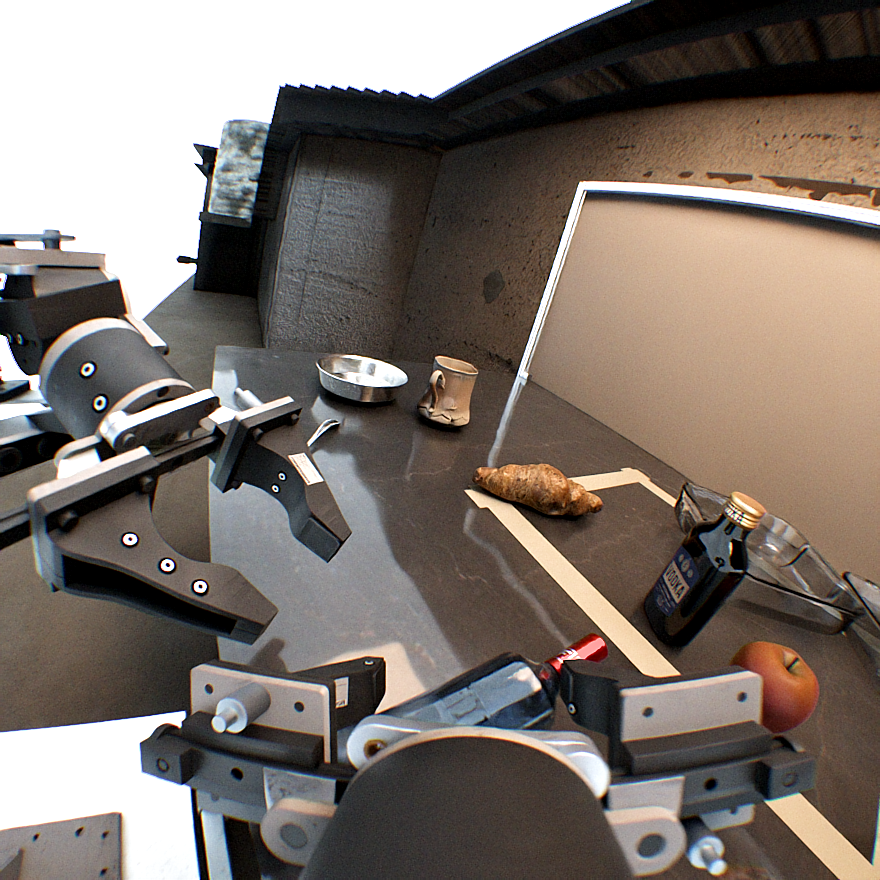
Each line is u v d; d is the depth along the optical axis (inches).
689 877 4.93
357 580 10.85
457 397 22.02
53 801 9.16
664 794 2.45
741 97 30.24
